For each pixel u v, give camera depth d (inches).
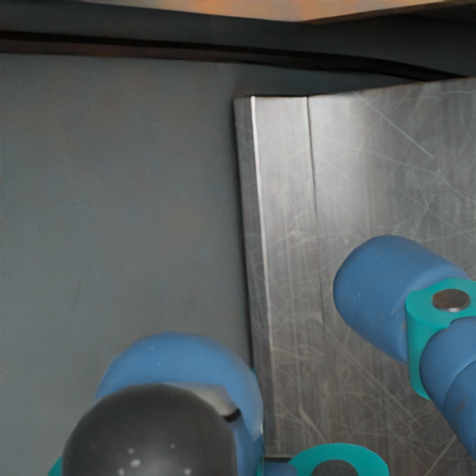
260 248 27.56
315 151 29.33
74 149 23.39
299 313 28.66
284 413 27.97
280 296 27.99
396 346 7.50
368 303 7.63
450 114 27.48
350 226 29.02
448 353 6.95
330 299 29.47
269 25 29.34
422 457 28.58
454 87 27.38
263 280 27.60
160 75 25.71
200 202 26.75
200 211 26.74
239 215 28.01
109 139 24.26
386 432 29.00
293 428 28.27
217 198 27.30
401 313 7.43
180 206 26.14
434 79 32.12
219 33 27.57
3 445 21.58
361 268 7.75
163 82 25.79
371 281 7.65
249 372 5.44
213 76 27.32
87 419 4.38
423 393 7.41
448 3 26.98
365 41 33.39
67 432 22.97
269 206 27.72
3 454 21.58
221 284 27.32
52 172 22.86
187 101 26.48
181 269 26.10
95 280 23.77
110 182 24.24
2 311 21.67
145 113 25.24
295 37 30.32
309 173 29.25
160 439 4.22
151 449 4.19
